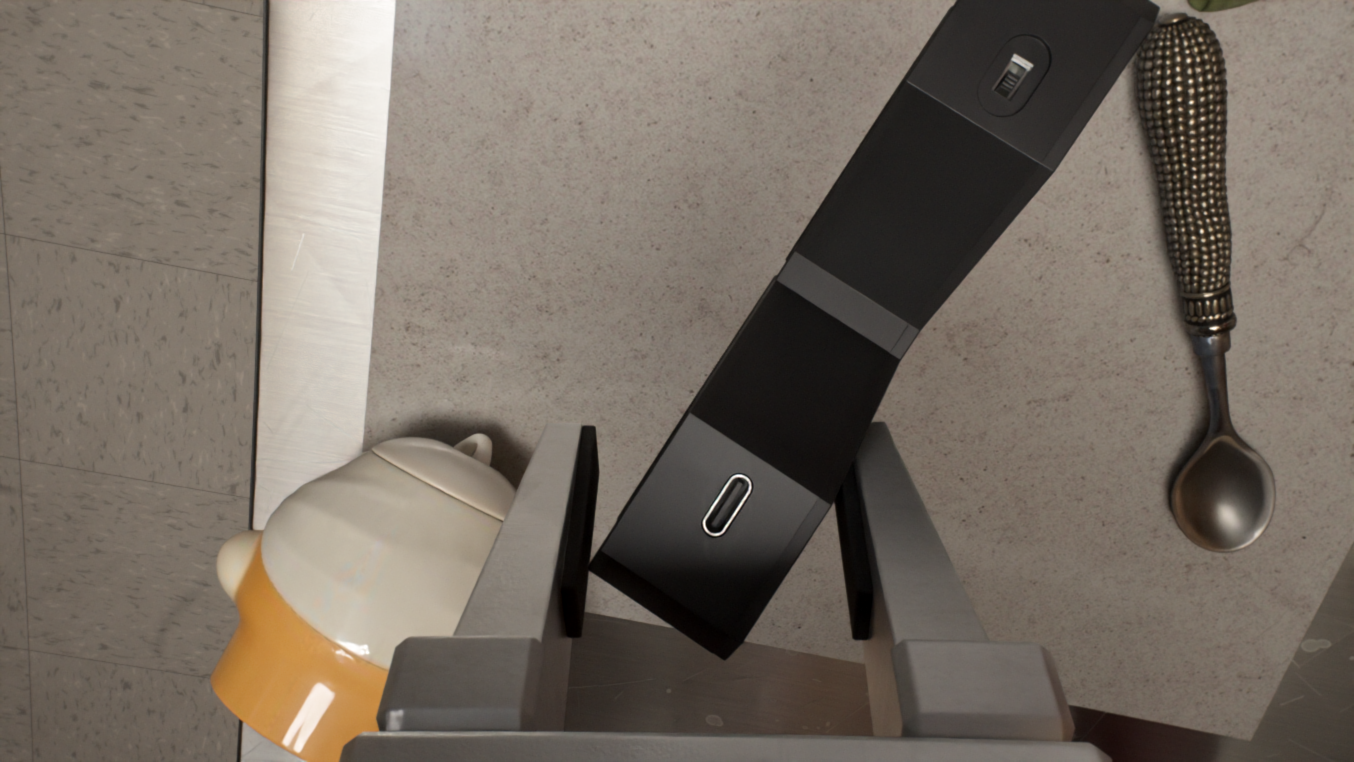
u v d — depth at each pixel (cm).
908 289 16.9
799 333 16.8
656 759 10.5
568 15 35.1
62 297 142.1
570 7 35.0
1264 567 41.6
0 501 155.1
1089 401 39.3
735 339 16.3
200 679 165.8
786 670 45.3
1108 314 38.0
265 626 34.9
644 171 36.9
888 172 15.9
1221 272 35.1
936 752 10.5
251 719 34.5
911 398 39.7
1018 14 14.9
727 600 15.1
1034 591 42.6
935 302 16.8
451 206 37.8
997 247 37.3
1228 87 34.9
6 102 132.5
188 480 152.1
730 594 15.1
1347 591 42.2
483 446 39.1
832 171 36.6
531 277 38.7
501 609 13.5
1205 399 39.1
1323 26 34.0
